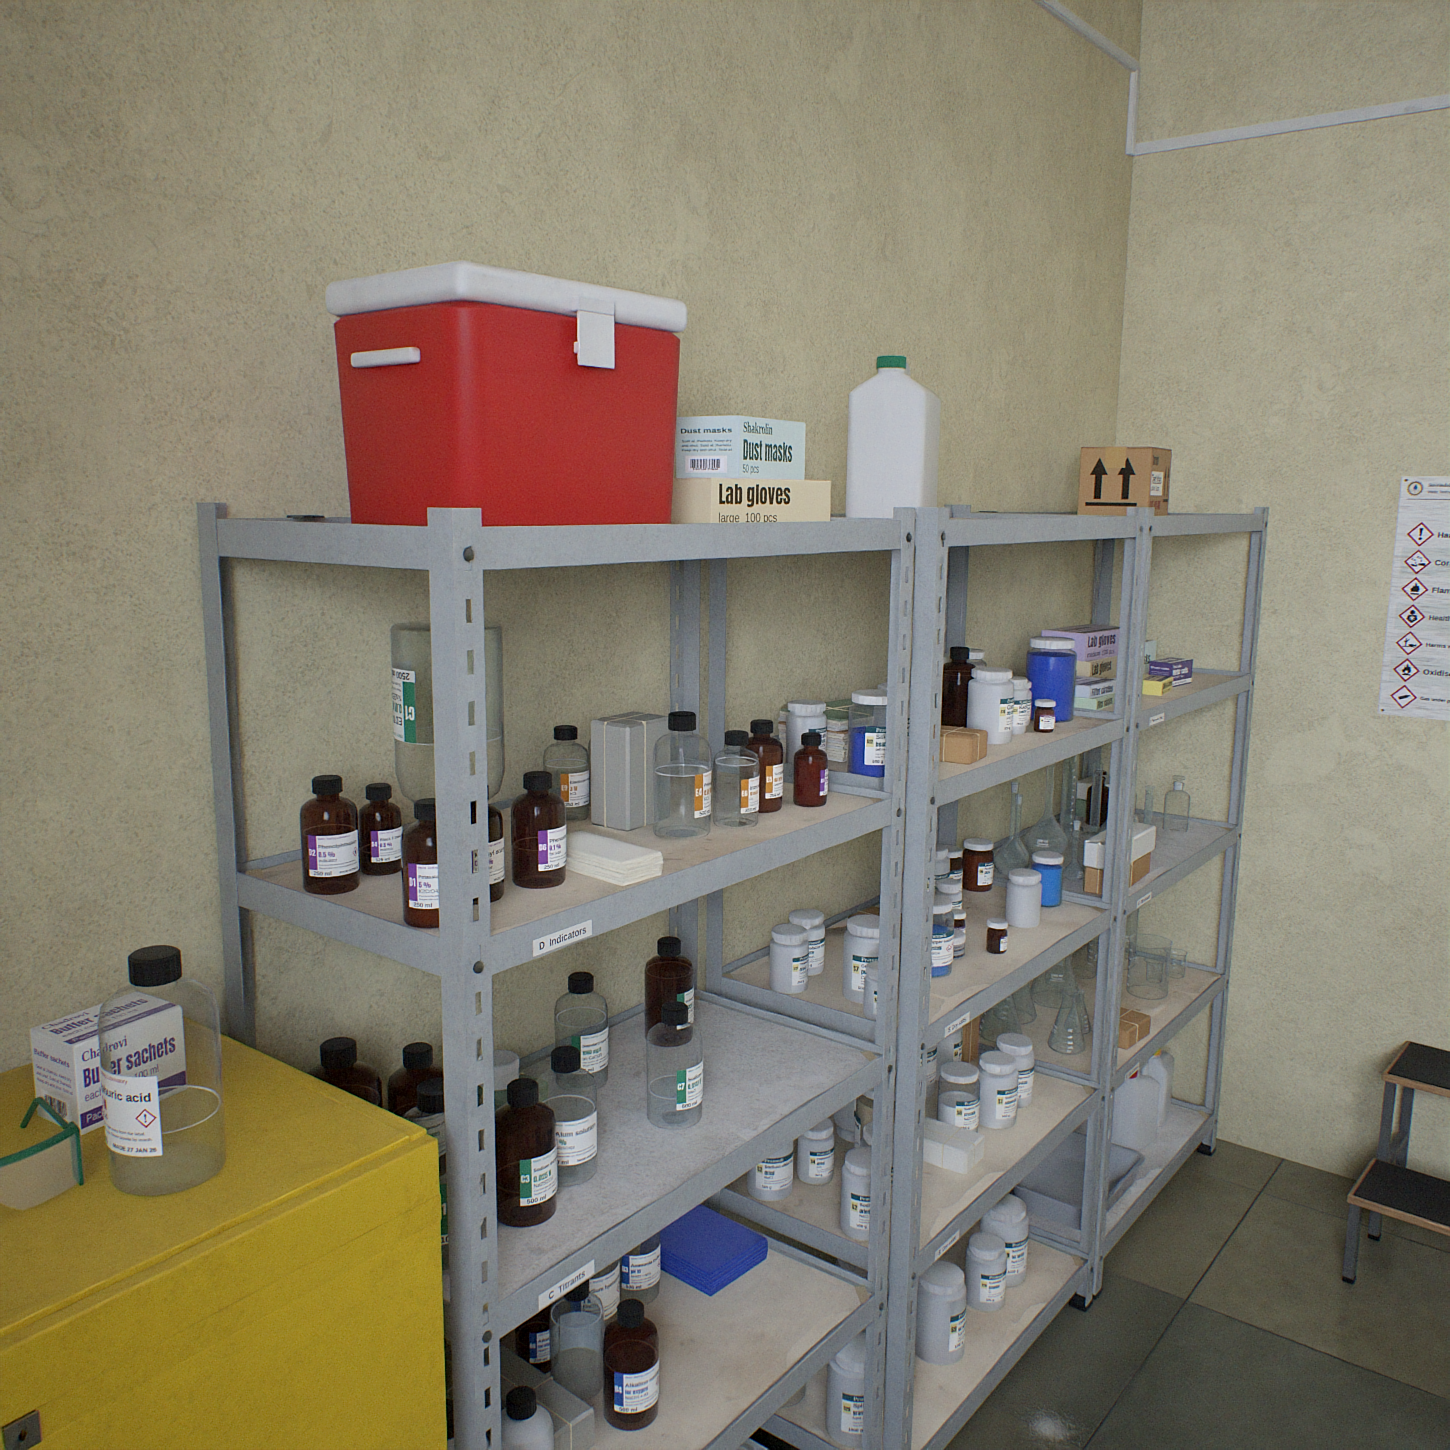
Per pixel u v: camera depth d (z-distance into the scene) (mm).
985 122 2844
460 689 1247
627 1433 1798
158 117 1402
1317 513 3346
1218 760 3585
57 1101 1256
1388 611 3272
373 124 1616
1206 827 3503
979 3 2763
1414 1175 3107
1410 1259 3142
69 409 1363
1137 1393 2660
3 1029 1383
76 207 1345
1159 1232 3246
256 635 1569
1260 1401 2640
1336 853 3427
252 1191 1148
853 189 2469
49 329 1338
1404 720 3285
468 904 1287
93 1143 1229
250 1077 1371
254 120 1490
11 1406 946
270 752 1603
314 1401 1168
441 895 1299
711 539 1531
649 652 2152
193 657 1507
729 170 2172
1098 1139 2861
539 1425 1621
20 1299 991
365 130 1608
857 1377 2322
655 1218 1599
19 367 1319
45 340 1336
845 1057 2041
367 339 1428
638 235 2016
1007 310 3030
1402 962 3363
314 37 1538
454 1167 1345
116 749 1446
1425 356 3150
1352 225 3209
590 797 1980
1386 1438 2540
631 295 1507
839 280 2467
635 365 1525
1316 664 3396
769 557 2391
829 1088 1935
